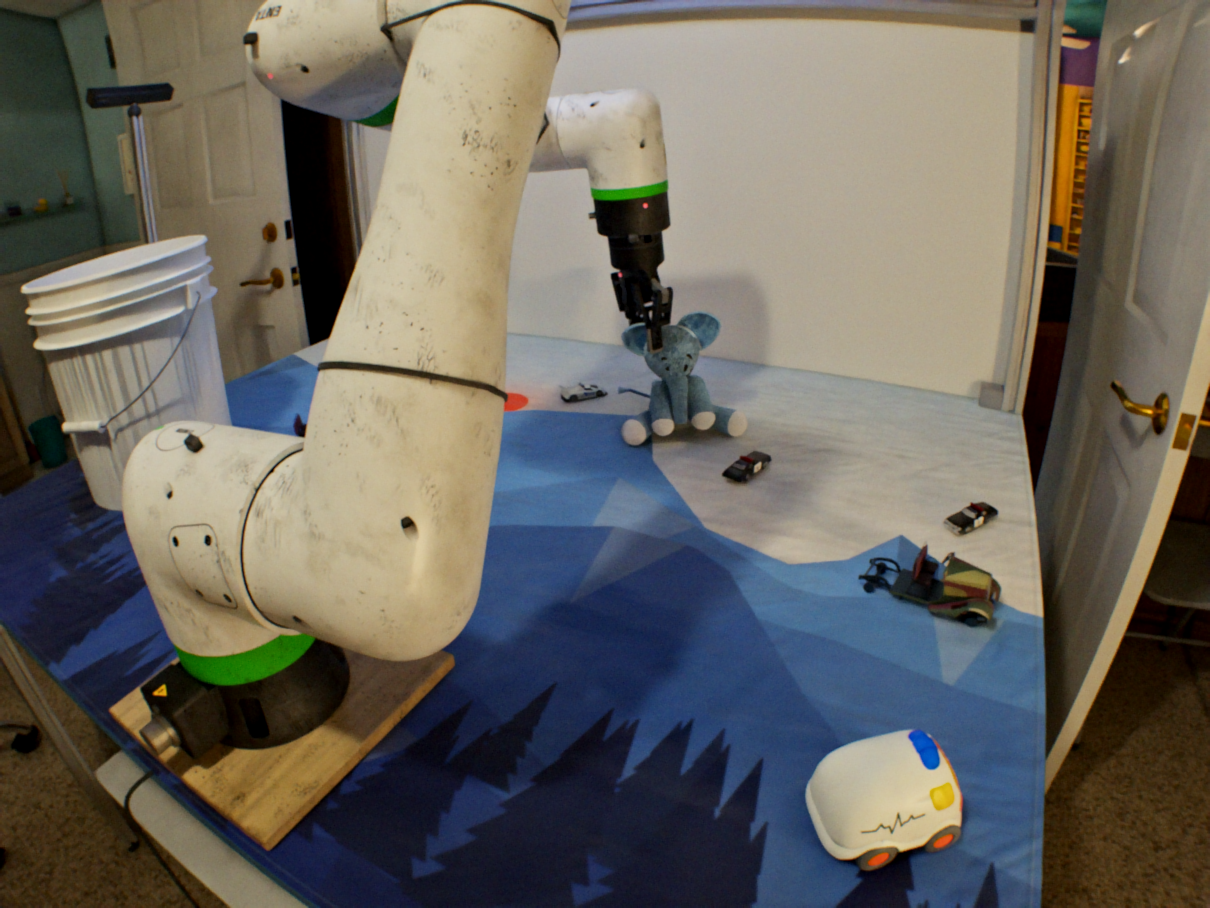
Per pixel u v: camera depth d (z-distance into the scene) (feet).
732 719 1.853
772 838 1.496
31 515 2.943
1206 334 2.383
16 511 2.985
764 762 1.709
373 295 1.294
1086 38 13.954
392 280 1.291
